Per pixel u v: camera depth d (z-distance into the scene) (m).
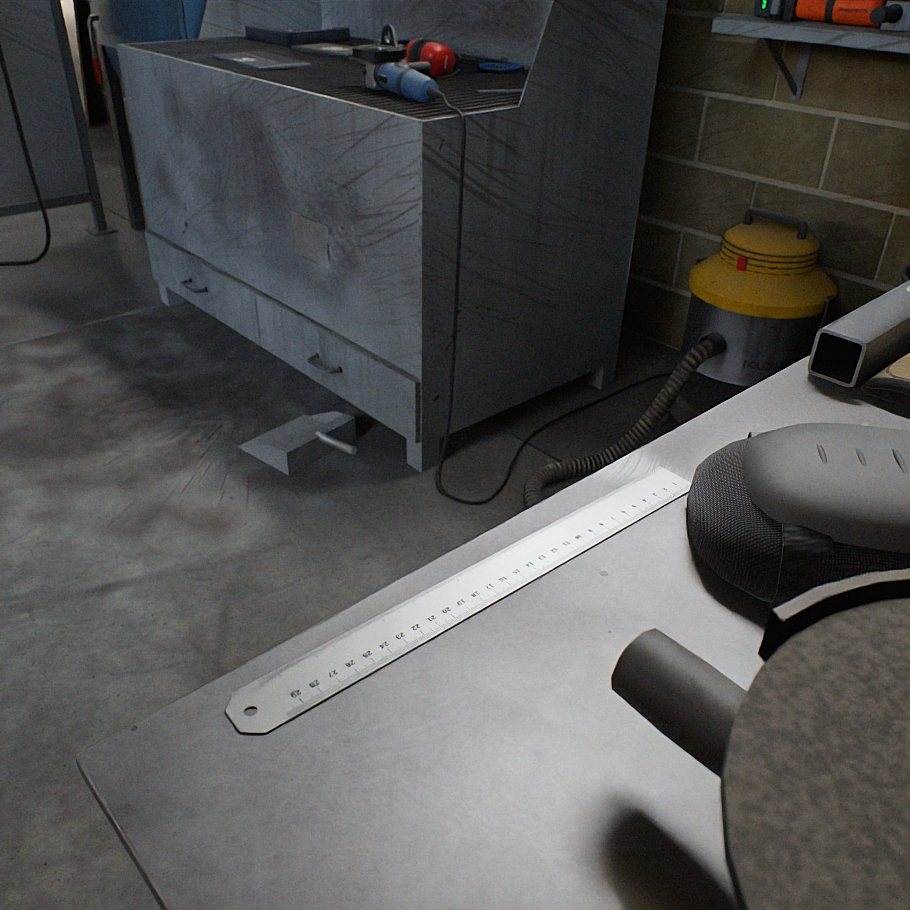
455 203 1.865
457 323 2.032
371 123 1.836
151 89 2.574
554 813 0.339
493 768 0.356
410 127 1.745
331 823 0.333
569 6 1.845
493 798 0.344
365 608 0.438
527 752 0.364
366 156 1.890
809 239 2.077
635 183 2.270
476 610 0.436
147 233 2.941
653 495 0.528
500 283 2.075
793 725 0.242
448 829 0.332
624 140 2.164
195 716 0.377
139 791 0.344
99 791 0.344
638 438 2.161
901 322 0.675
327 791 0.345
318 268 2.208
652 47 2.083
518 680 0.398
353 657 0.407
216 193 2.491
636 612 0.439
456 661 0.408
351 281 2.112
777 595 0.432
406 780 0.351
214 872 0.315
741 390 2.186
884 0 1.835
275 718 0.375
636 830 0.333
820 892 0.199
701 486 0.495
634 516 0.508
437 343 2.013
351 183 1.967
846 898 0.198
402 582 0.456
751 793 0.222
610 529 0.497
